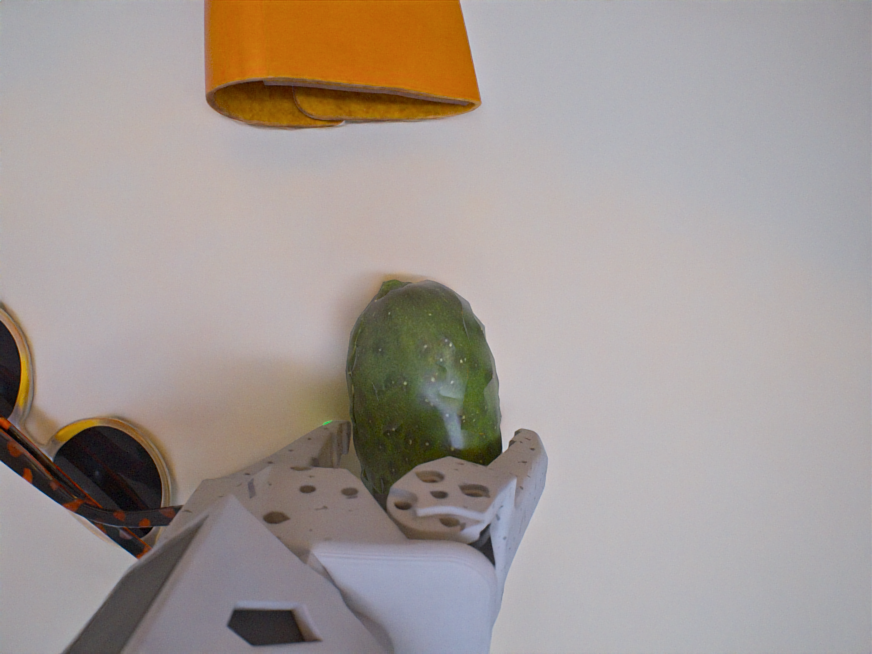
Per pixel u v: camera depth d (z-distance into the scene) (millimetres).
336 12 140
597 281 214
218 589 51
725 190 244
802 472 265
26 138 145
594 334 213
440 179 194
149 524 131
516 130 205
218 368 167
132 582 58
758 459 249
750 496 247
